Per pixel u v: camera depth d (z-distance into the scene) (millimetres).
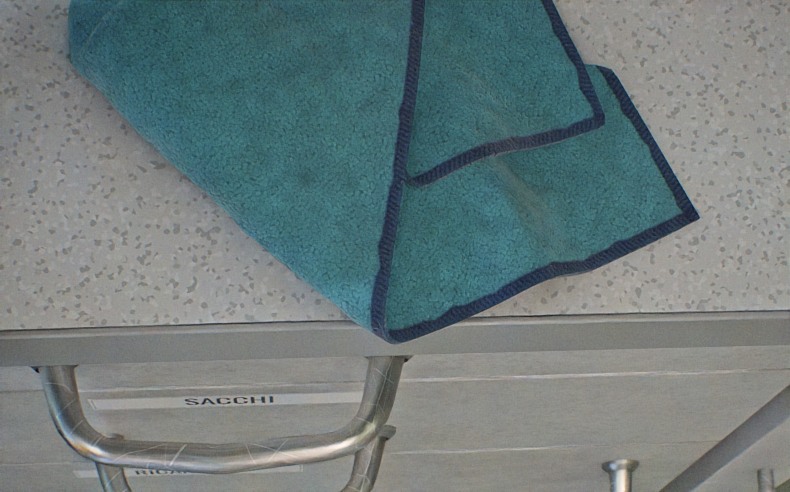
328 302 459
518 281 454
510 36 475
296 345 472
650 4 495
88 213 459
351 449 565
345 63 452
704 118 486
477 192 456
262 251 461
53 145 463
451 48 466
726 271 474
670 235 475
